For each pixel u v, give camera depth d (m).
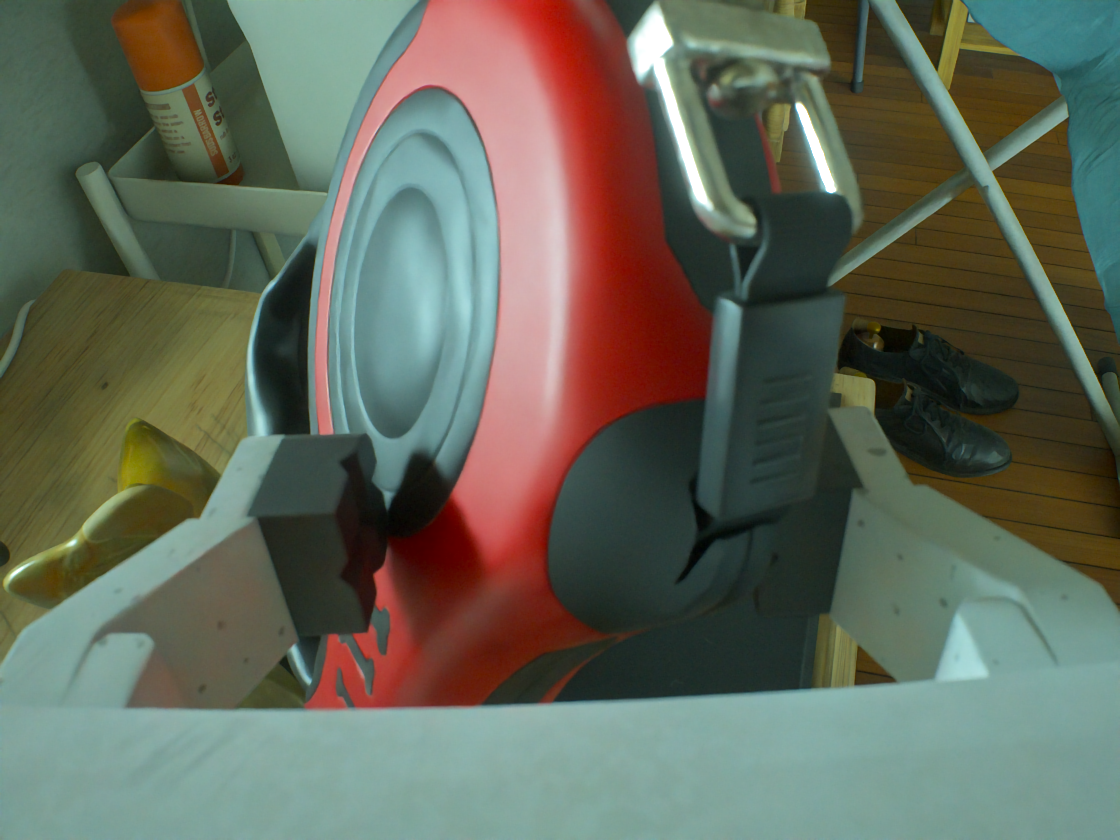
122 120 0.607
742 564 0.072
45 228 0.556
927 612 0.078
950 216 1.678
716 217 0.058
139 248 0.582
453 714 0.053
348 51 0.440
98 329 0.492
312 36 0.439
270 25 0.443
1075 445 1.289
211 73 0.636
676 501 0.071
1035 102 1.947
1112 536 1.178
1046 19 0.623
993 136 1.859
